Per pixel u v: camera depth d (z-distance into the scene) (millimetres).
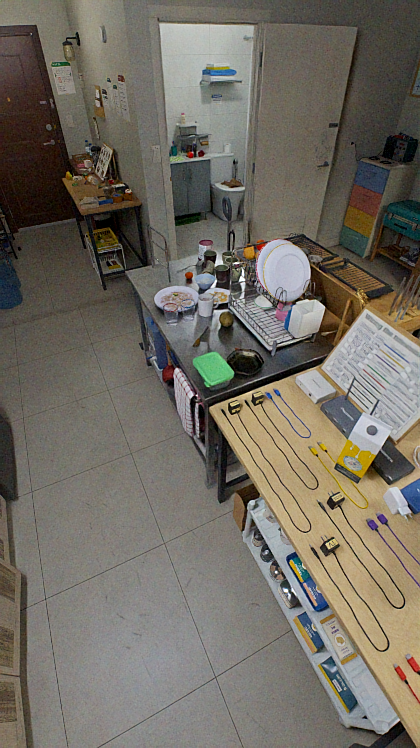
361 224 3795
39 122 3937
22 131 3921
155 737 1221
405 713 709
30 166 4179
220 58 3901
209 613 1511
